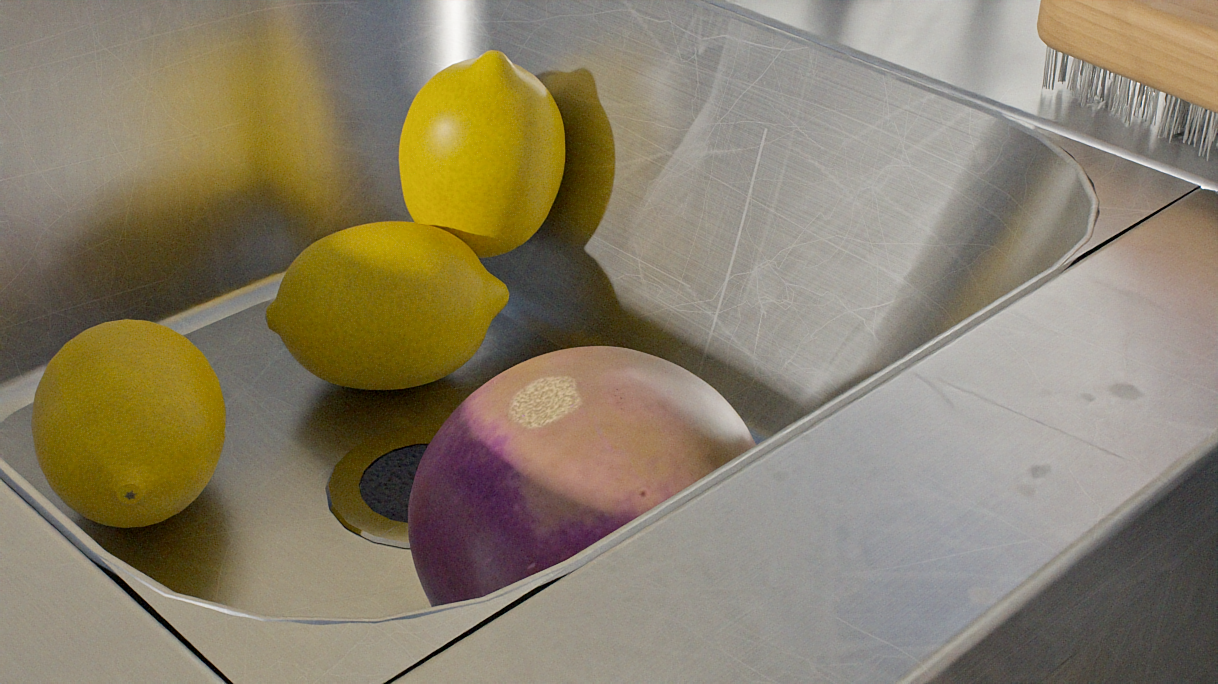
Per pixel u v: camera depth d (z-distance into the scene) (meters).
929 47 0.489
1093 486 0.316
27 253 0.544
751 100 0.511
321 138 0.605
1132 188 0.420
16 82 0.531
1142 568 0.326
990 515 0.309
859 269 0.493
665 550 0.300
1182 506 0.328
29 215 0.542
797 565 0.297
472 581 0.396
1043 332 0.361
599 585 0.292
